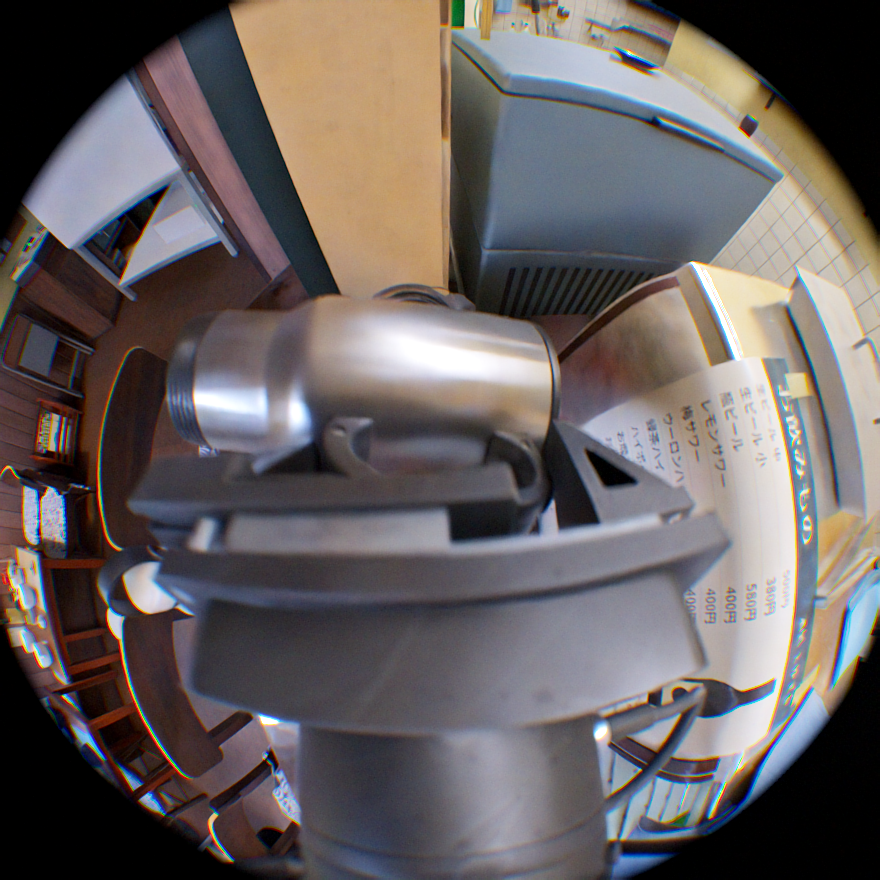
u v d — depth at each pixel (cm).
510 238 36.7
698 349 18.0
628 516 7.6
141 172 79.9
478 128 26.9
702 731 12.2
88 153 47.1
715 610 14.9
